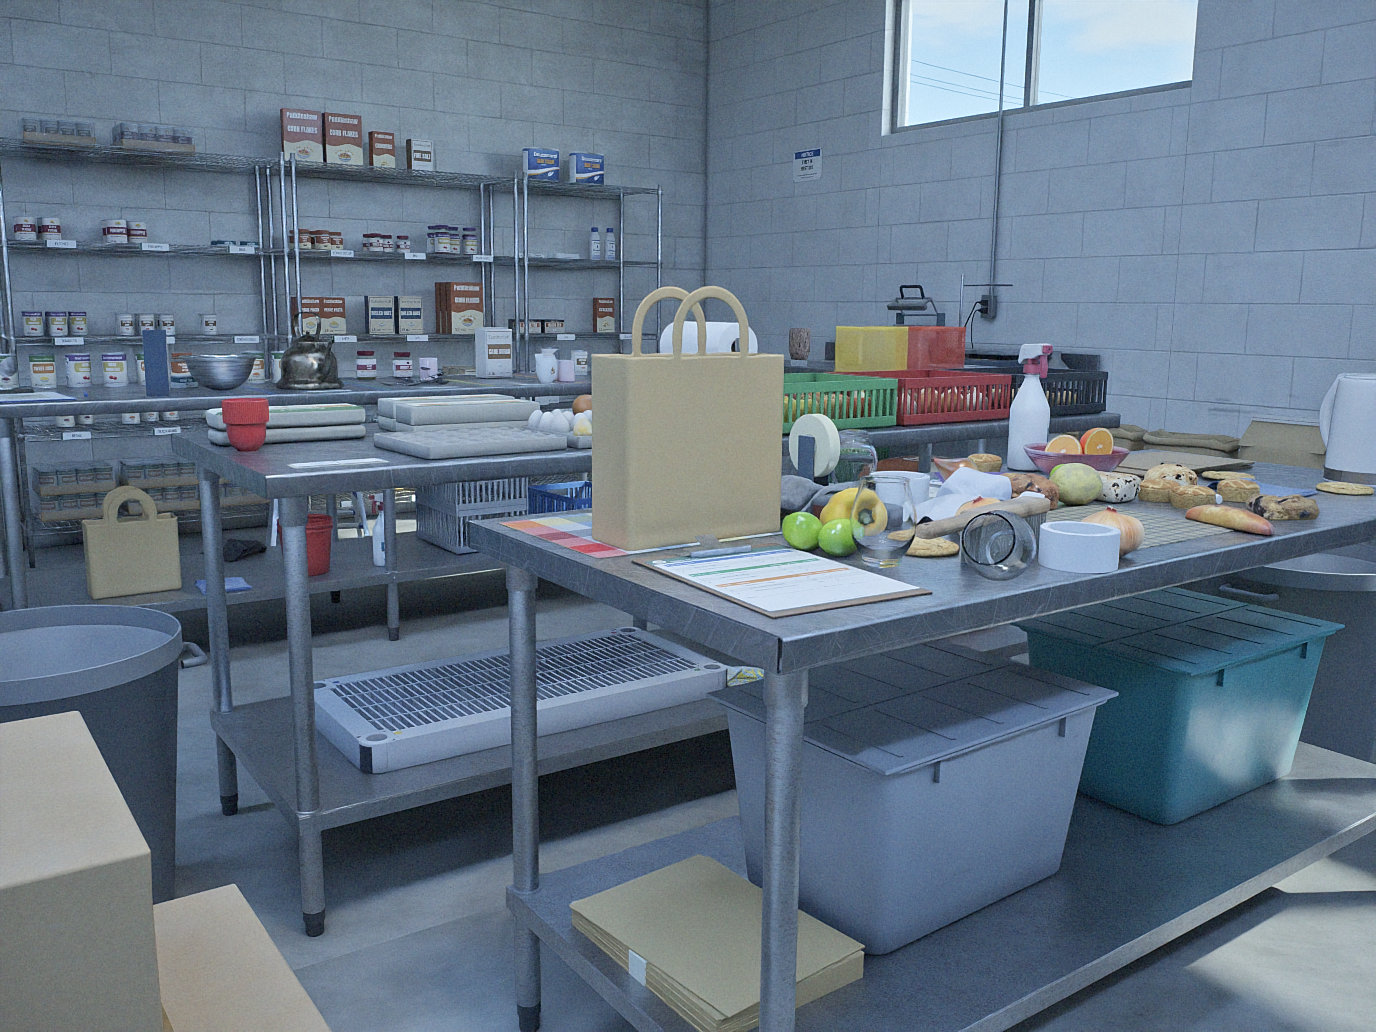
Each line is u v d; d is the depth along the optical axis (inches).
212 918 52.03
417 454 85.27
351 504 232.04
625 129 277.34
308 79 233.08
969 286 226.45
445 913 88.38
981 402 119.82
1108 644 83.88
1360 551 119.09
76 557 209.44
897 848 63.65
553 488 194.56
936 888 67.00
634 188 262.66
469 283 247.83
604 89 272.46
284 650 154.90
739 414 63.90
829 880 66.82
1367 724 110.33
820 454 77.39
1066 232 207.07
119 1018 37.55
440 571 161.97
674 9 280.30
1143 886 73.79
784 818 49.61
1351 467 87.63
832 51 251.54
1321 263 171.15
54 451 216.30
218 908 52.90
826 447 76.84
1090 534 57.23
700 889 69.73
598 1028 74.47
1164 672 79.76
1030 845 72.35
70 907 36.18
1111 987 79.57
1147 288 194.97
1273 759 89.52
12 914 35.21
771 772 49.51
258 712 103.39
